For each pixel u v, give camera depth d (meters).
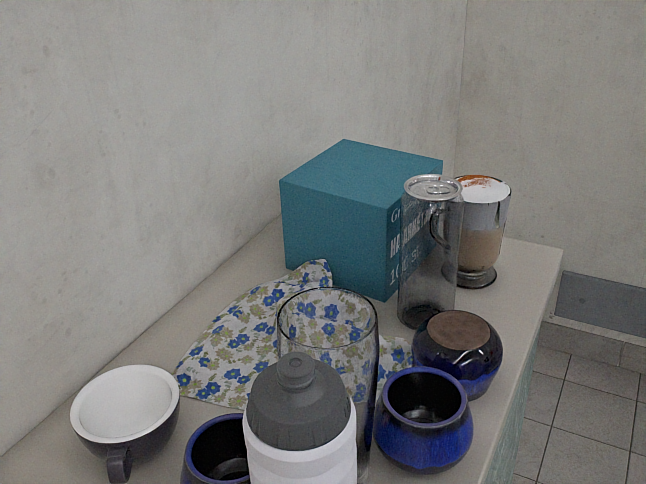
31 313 0.594
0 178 0.534
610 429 1.739
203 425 0.529
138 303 0.728
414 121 1.465
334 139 1.102
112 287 0.684
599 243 1.786
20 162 0.548
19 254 0.567
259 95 0.860
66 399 0.659
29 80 0.538
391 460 0.547
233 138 0.827
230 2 0.760
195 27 0.714
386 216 0.709
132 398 0.614
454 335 0.619
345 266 0.780
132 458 0.547
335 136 1.103
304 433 0.379
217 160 0.806
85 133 0.605
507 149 1.777
